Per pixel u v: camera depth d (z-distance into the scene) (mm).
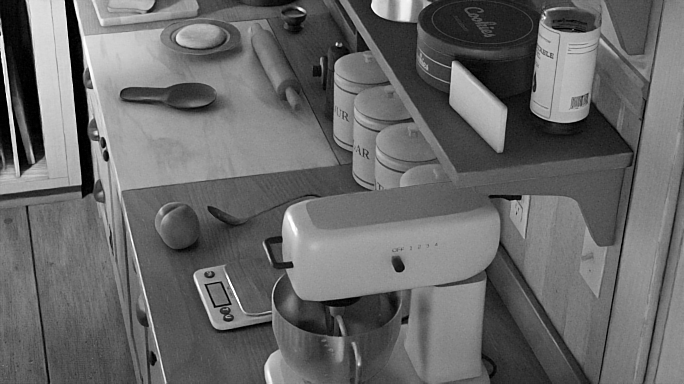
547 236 2205
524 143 1864
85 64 3967
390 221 1982
